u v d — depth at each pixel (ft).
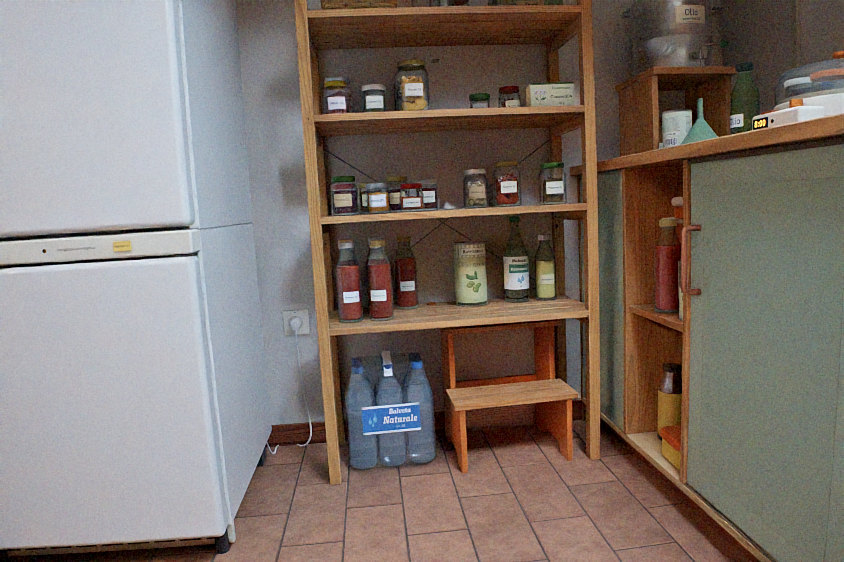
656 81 5.102
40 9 3.411
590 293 5.230
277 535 4.418
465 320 5.154
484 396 5.393
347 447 6.052
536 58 5.958
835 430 2.775
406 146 5.941
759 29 5.503
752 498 3.468
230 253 4.702
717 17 6.085
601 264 5.645
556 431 5.702
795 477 3.076
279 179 5.860
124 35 3.480
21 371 3.660
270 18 5.663
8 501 3.752
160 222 3.639
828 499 2.830
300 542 4.310
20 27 3.412
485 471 5.337
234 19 5.316
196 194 3.853
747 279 3.426
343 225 5.976
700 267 3.937
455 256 5.787
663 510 4.455
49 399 3.699
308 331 6.048
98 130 3.532
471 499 4.835
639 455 5.370
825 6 4.640
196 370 3.769
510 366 6.329
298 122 5.810
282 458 5.849
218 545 4.179
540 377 6.108
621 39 6.017
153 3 3.474
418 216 5.005
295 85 5.764
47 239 3.606
